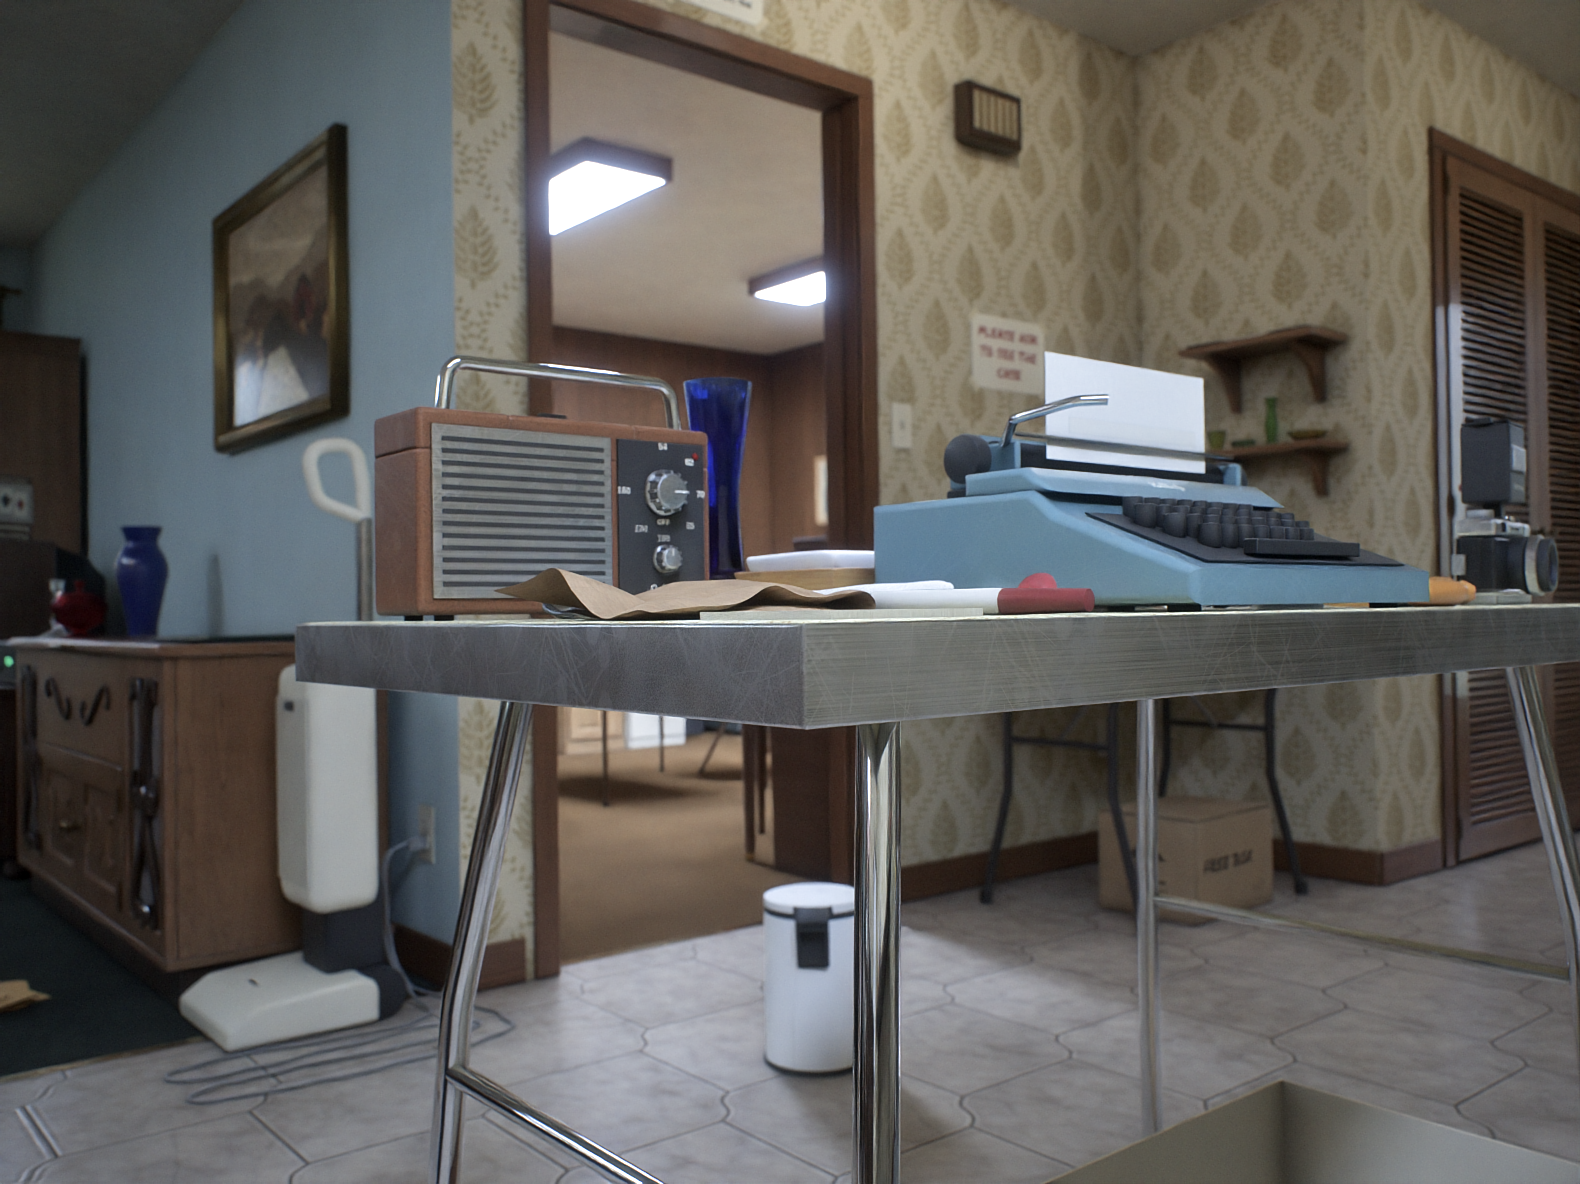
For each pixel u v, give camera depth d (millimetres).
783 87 3248
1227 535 858
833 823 3395
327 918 2460
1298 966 2736
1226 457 1165
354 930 2484
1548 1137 1848
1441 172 3770
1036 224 3770
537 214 2740
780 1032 2152
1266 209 3745
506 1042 2320
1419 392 3691
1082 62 3916
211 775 2565
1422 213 3722
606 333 7977
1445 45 3832
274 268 3420
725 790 5541
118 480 4755
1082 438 1038
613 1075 2147
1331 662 811
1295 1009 2446
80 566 4450
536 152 2742
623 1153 1837
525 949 2695
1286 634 779
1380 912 3202
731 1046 2282
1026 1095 2034
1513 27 3913
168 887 2512
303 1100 2055
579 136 4703
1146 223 4055
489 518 947
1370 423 3513
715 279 6756
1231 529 858
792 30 3206
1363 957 2798
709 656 595
